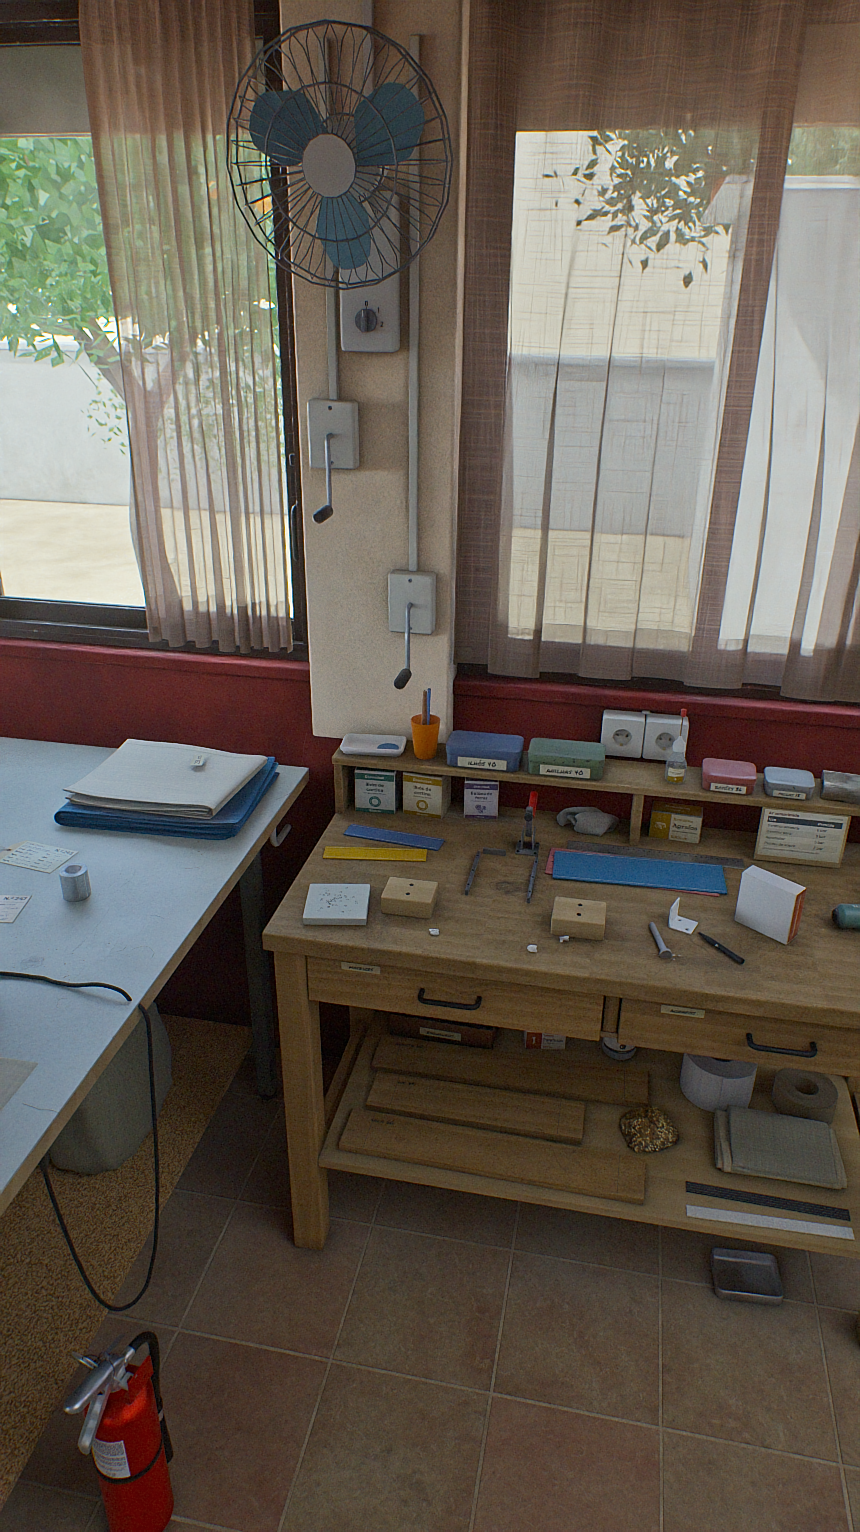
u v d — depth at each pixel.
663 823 1.987
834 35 1.469
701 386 1.707
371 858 1.911
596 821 2.001
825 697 1.864
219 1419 1.758
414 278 1.700
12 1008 1.416
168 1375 1.828
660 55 1.499
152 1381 1.578
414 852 1.934
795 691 1.870
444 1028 2.241
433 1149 1.962
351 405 1.791
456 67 1.569
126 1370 1.513
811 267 1.598
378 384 1.798
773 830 1.890
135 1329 1.908
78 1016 1.402
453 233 1.670
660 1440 1.737
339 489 1.895
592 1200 1.879
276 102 1.463
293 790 2.047
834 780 1.919
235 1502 1.639
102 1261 1.828
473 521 1.887
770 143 1.513
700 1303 1.972
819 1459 1.713
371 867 1.887
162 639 2.207
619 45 1.531
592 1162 1.938
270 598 2.004
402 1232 2.112
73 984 1.454
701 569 1.816
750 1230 1.823
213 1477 1.673
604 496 1.789
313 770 2.231
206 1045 2.351
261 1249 2.070
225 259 1.757
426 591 1.912
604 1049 2.232
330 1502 1.641
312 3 1.570
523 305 1.698
